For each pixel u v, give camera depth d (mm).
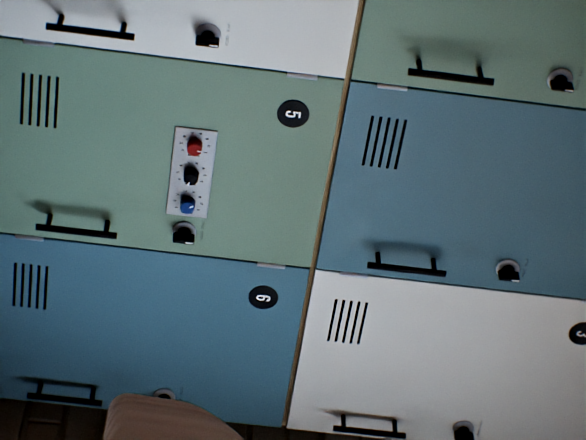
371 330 2794
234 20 2425
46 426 3021
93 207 2637
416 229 2661
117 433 71
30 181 2605
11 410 3047
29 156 2576
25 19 2425
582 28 2431
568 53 2458
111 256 2698
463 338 2804
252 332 2798
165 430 73
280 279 2726
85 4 2409
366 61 2467
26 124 2539
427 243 2679
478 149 2565
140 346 2818
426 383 2868
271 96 2506
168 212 2638
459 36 2440
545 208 2635
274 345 2816
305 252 2691
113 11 2416
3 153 2573
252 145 2562
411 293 2744
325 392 2882
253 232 2666
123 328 2793
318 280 2727
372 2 2406
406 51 2457
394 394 2885
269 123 2536
